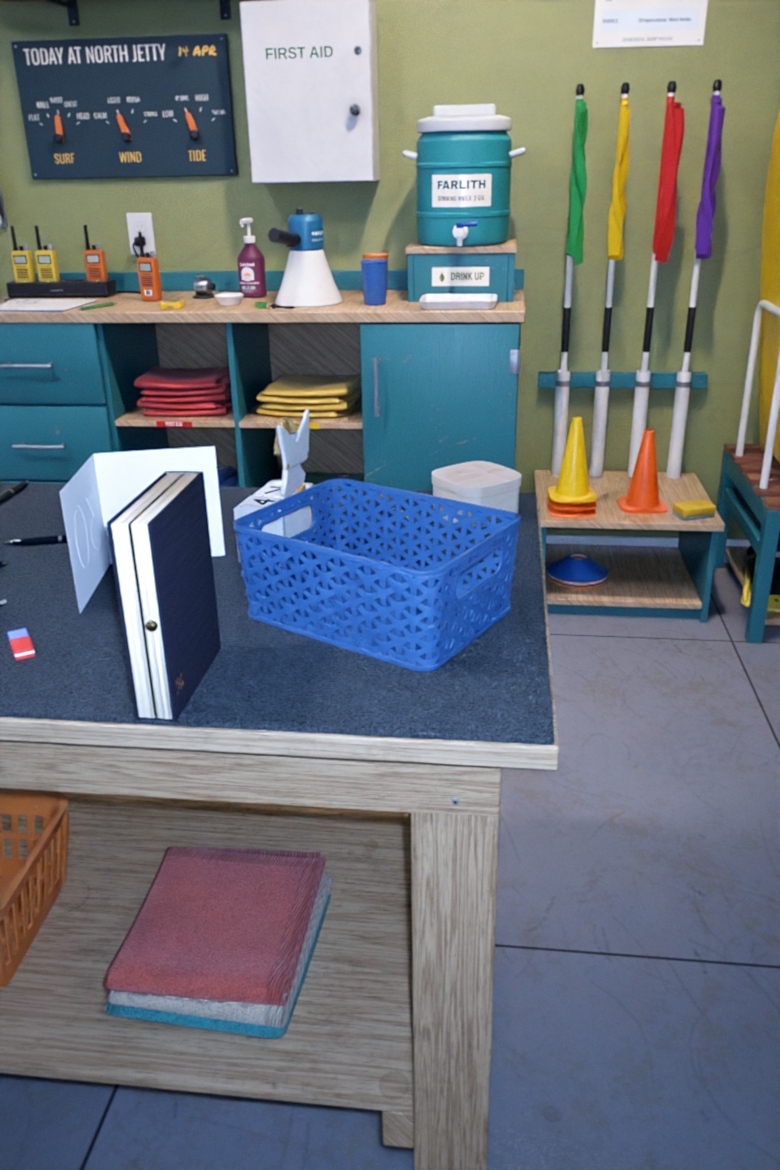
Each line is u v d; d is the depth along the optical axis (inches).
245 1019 46.47
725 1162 51.94
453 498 53.11
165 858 55.03
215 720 35.38
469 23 105.80
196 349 123.61
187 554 35.88
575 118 104.81
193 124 112.56
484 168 100.73
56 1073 46.51
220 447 128.69
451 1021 41.85
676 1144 52.94
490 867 38.14
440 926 39.71
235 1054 46.92
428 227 104.61
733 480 116.35
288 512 44.78
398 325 102.06
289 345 121.92
